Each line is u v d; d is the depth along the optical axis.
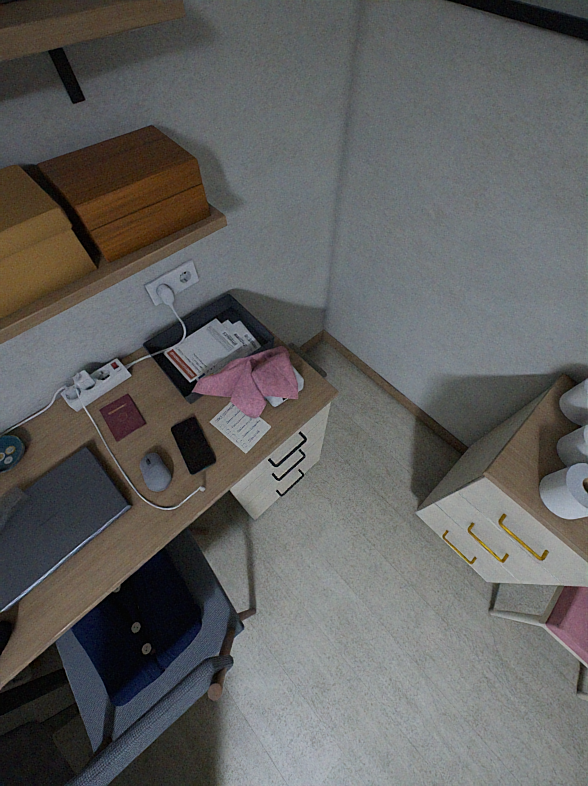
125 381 1.022
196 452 0.908
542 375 1.105
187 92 0.716
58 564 0.760
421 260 1.184
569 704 1.234
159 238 0.677
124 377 1.016
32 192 0.544
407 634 1.328
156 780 1.121
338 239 1.432
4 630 0.692
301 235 1.287
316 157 1.085
